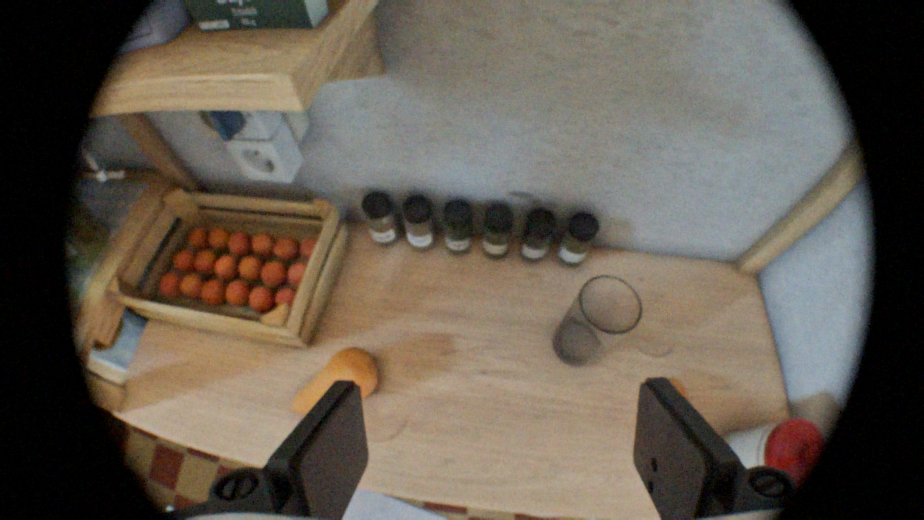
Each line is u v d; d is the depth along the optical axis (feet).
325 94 1.323
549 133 1.363
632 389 1.551
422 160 1.568
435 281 1.831
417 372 1.586
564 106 1.254
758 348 1.643
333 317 1.719
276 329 1.398
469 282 1.830
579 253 1.758
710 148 1.307
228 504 0.193
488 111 1.313
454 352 1.636
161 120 1.498
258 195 1.937
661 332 1.695
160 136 1.583
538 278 1.848
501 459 1.401
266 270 1.701
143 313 1.592
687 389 1.546
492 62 1.147
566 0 0.950
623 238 1.874
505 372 1.591
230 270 1.723
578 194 1.632
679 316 1.739
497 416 1.491
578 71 1.133
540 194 1.663
